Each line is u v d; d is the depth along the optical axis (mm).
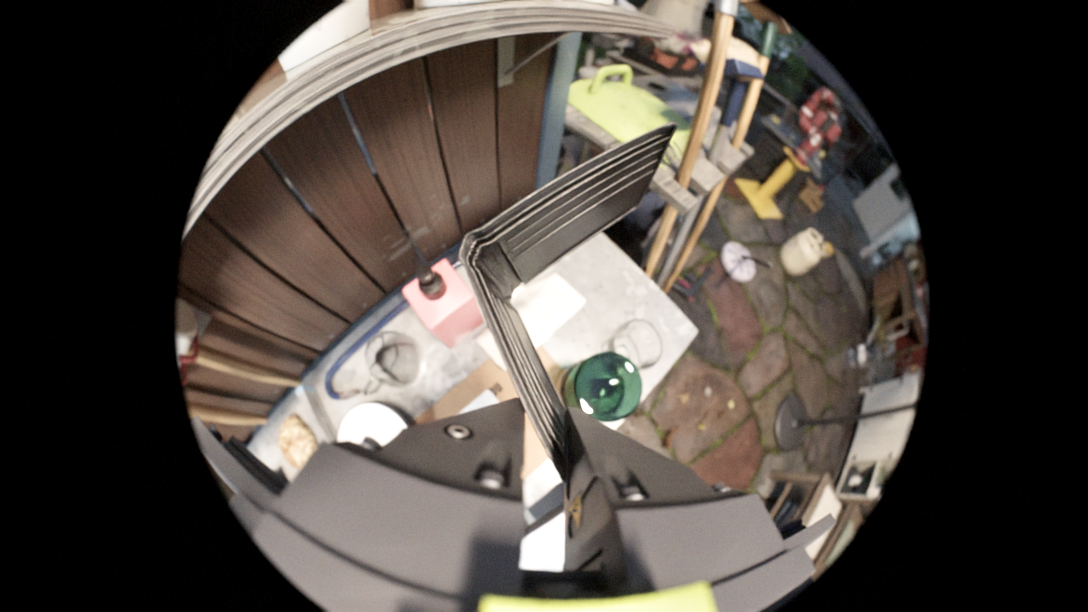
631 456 69
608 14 105
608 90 389
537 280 507
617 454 69
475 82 244
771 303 1569
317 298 316
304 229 225
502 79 260
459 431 63
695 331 511
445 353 441
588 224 161
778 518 882
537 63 268
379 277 408
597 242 553
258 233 168
